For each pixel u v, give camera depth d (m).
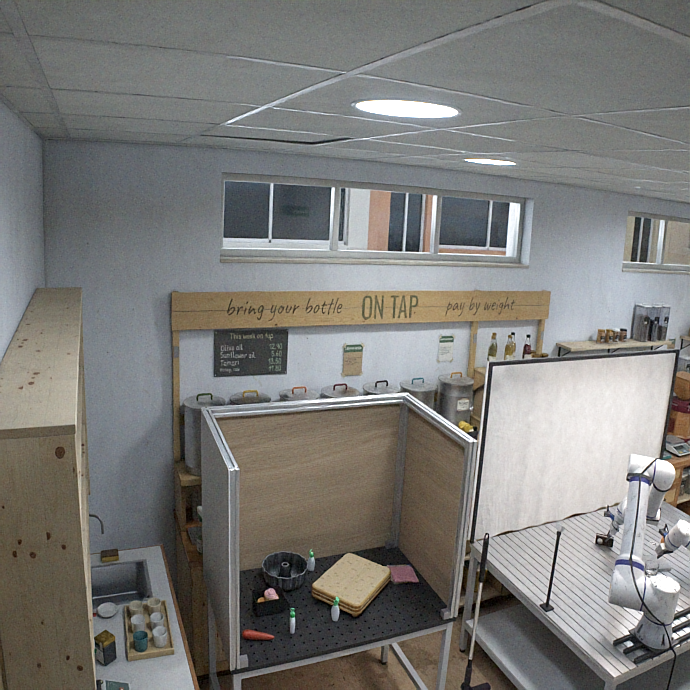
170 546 3.903
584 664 3.521
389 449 3.571
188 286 3.637
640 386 4.287
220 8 0.752
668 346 5.647
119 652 2.437
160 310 3.594
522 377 3.785
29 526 1.225
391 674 3.755
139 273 3.501
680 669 3.458
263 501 3.316
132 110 1.855
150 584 2.909
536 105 1.300
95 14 0.782
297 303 3.876
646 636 2.873
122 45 0.961
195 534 3.559
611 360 4.096
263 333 3.888
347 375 4.200
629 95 1.063
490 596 4.410
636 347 5.439
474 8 0.685
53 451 1.219
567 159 2.519
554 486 4.107
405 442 3.558
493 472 3.830
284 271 3.874
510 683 3.700
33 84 1.361
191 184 3.527
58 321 2.111
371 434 3.502
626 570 2.944
